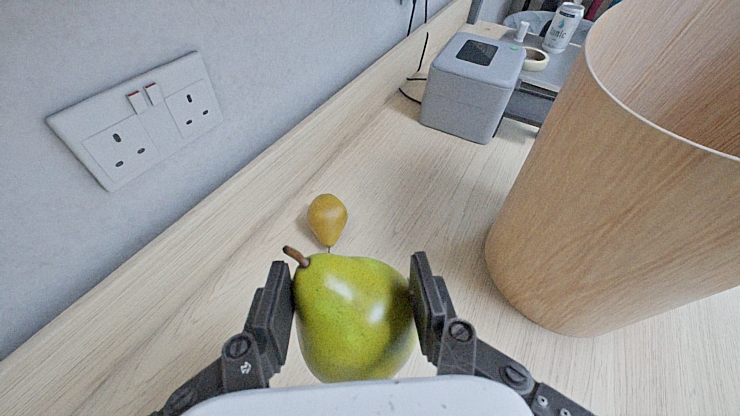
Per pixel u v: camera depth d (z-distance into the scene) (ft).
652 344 1.391
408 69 2.651
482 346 0.383
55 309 1.015
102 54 0.840
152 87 0.947
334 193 1.862
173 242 1.187
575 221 0.987
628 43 1.140
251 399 0.277
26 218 0.845
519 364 0.362
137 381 1.191
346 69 1.979
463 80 1.976
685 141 0.673
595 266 1.011
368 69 2.057
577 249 1.027
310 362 0.494
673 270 0.871
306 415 0.264
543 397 0.333
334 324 0.463
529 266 1.256
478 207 1.854
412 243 1.664
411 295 0.519
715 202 0.694
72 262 1.000
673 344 1.396
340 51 1.834
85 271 1.049
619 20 1.057
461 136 2.256
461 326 0.389
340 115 1.931
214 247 1.409
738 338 1.430
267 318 0.399
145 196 1.127
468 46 2.179
